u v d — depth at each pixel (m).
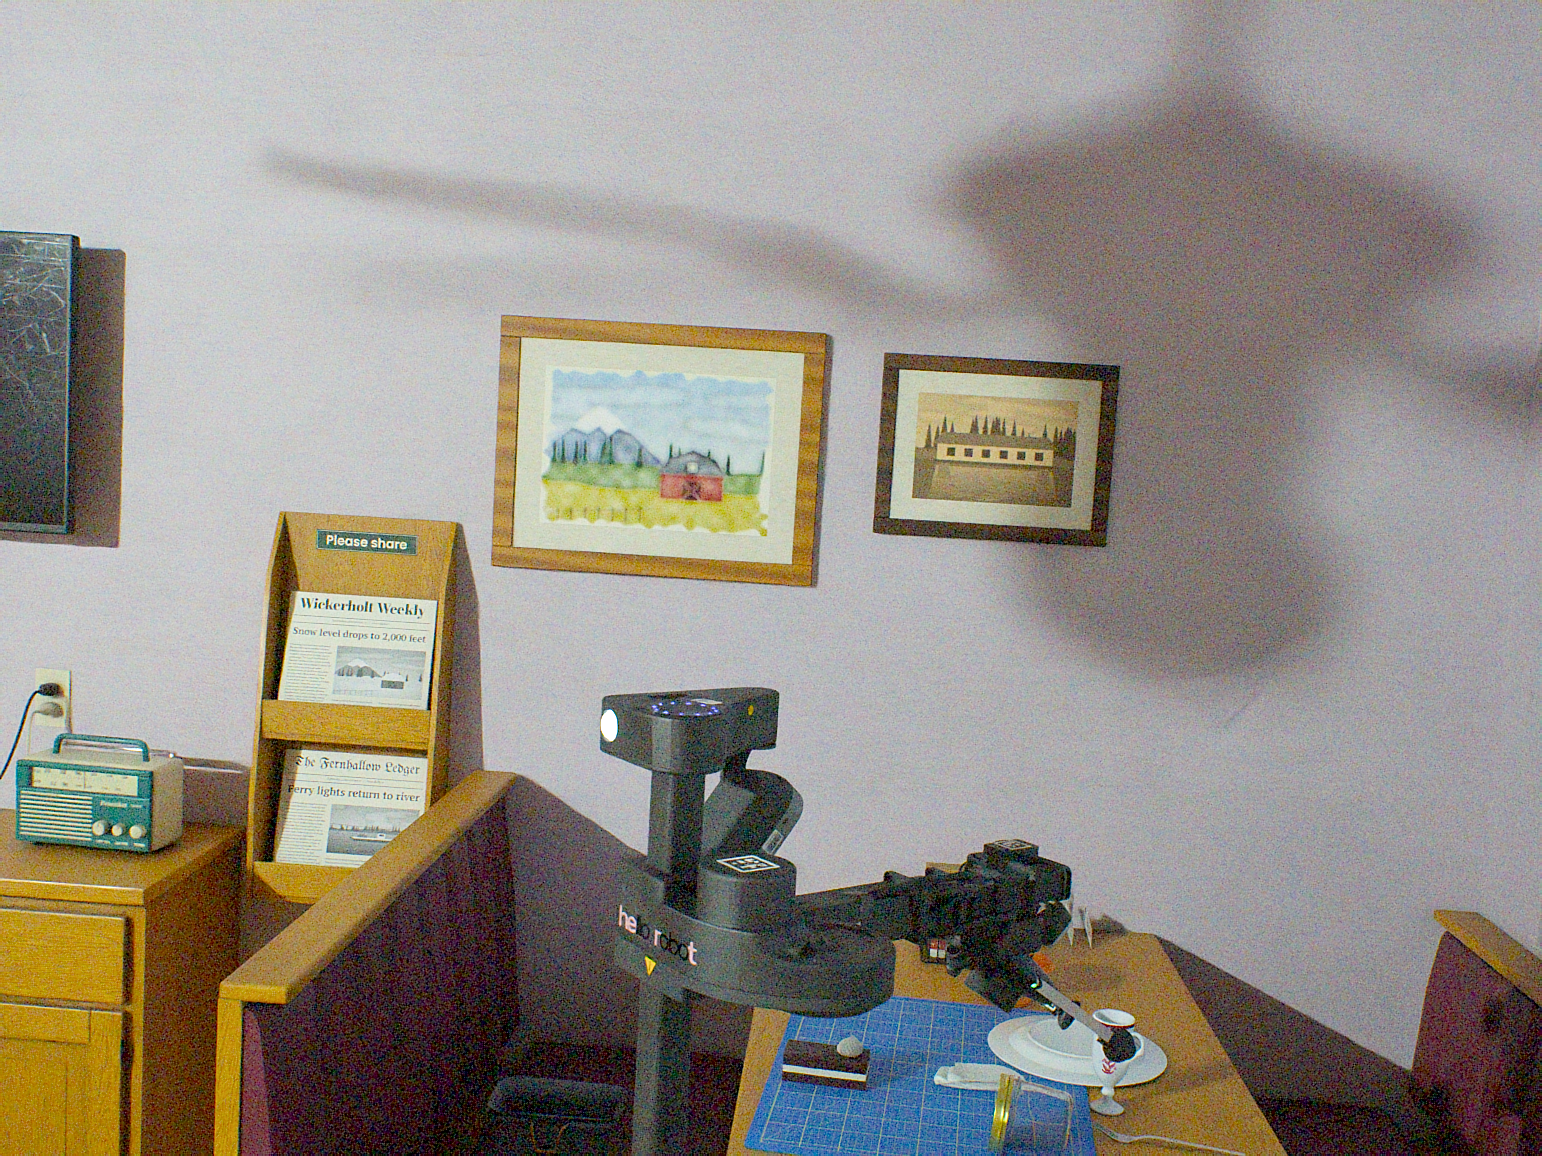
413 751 2.998
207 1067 2.946
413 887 2.362
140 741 2.822
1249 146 2.821
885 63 2.844
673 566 2.931
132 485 2.994
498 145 2.896
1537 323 2.821
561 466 2.930
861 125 2.856
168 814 2.830
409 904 2.327
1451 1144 2.709
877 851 2.977
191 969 2.843
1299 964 2.952
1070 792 2.946
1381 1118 2.878
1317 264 2.833
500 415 2.922
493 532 2.944
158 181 2.938
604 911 3.018
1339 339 2.843
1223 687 2.912
